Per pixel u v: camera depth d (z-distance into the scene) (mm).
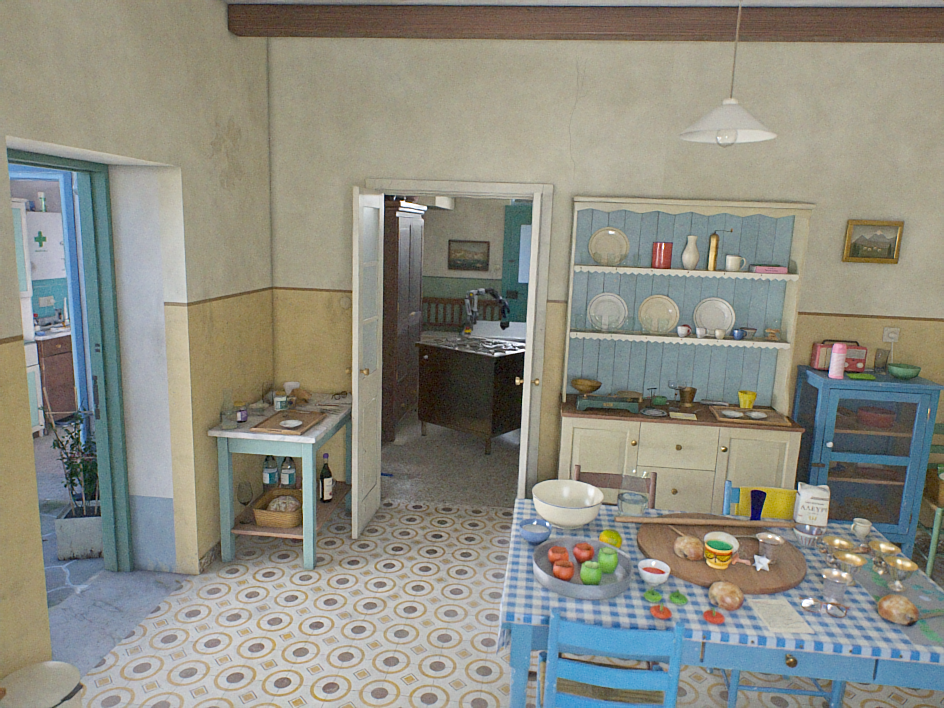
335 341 4273
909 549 3732
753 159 3811
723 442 3644
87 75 2472
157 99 2912
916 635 1887
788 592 2092
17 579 2273
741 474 3667
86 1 2446
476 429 5583
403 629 3102
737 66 3733
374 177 4057
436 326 9238
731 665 1920
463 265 9025
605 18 3289
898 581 2129
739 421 3642
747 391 3987
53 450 5276
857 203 3796
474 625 3155
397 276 5523
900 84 3663
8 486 2210
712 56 3737
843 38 3227
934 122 3679
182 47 3083
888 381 3594
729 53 3725
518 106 3894
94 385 3336
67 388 5800
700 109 3793
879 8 3157
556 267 4039
